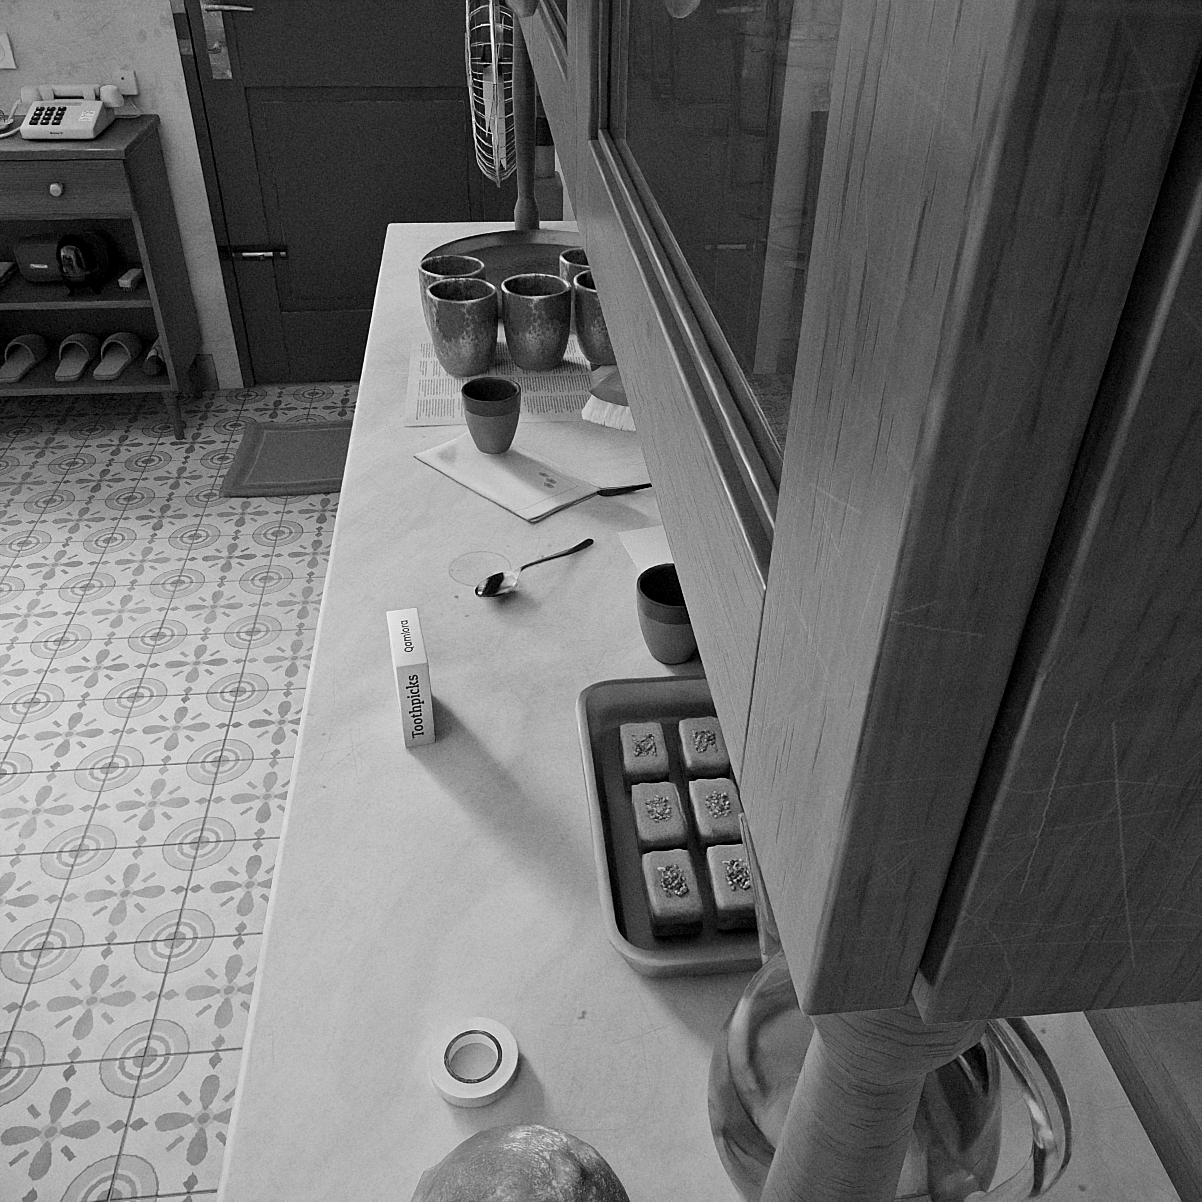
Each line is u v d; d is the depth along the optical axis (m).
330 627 0.882
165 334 2.886
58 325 3.162
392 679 0.831
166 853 1.865
